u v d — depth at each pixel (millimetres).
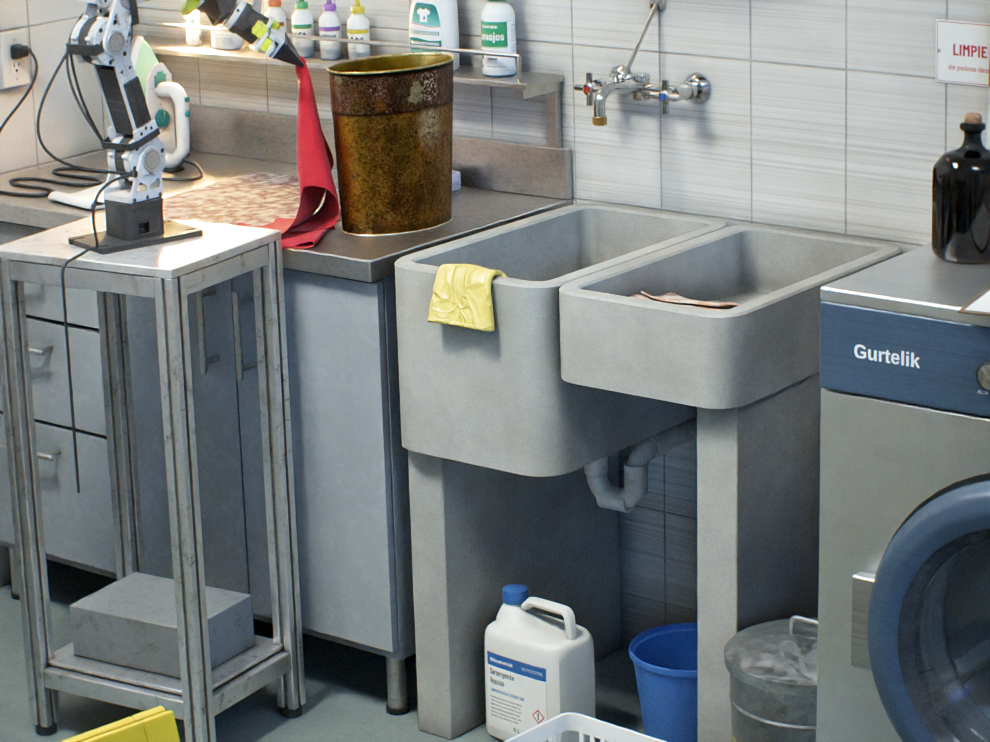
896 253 4422
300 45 5159
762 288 4642
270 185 5119
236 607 4683
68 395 5093
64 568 5609
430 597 4615
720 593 4200
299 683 4779
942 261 3669
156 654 4610
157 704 4556
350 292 4544
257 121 5364
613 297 4165
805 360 4224
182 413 4361
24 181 5246
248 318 4721
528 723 4580
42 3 5353
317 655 5084
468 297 4312
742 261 4638
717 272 4577
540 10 4862
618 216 4812
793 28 4519
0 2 5261
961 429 3460
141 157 4452
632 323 4136
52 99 5417
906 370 3489
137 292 4341
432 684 4663
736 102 4632
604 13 4770
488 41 4838
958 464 3475
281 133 5329
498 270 4324
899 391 3504
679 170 4746
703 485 4171
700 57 4658
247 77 5384
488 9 4828
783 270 4608
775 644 4007
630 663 4997
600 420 4414
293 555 4710
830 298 3540
